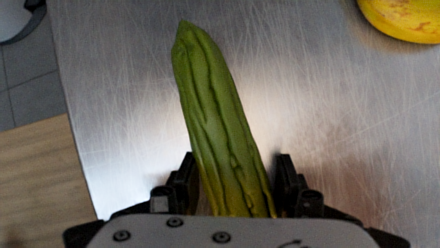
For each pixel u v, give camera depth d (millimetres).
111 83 198
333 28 202
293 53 201
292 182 142
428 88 201
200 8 202
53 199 285
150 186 195
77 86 198
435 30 176
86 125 197
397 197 197
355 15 203
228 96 166
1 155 286
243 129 165
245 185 159
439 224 196
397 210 196
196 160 169
